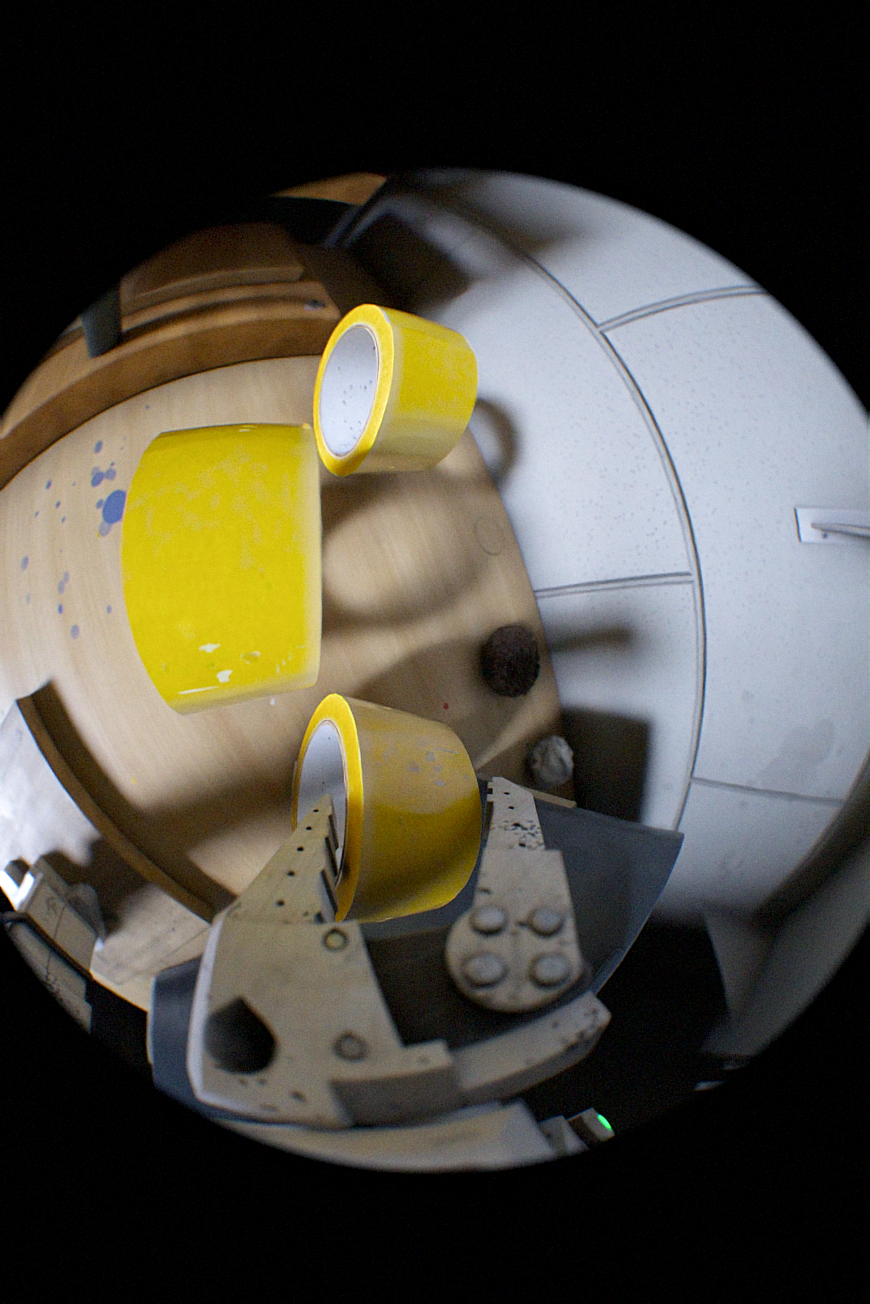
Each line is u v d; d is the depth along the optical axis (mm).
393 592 182
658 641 189
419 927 112
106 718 82
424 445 113
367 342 86
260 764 138
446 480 200
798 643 85
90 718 74
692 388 66
